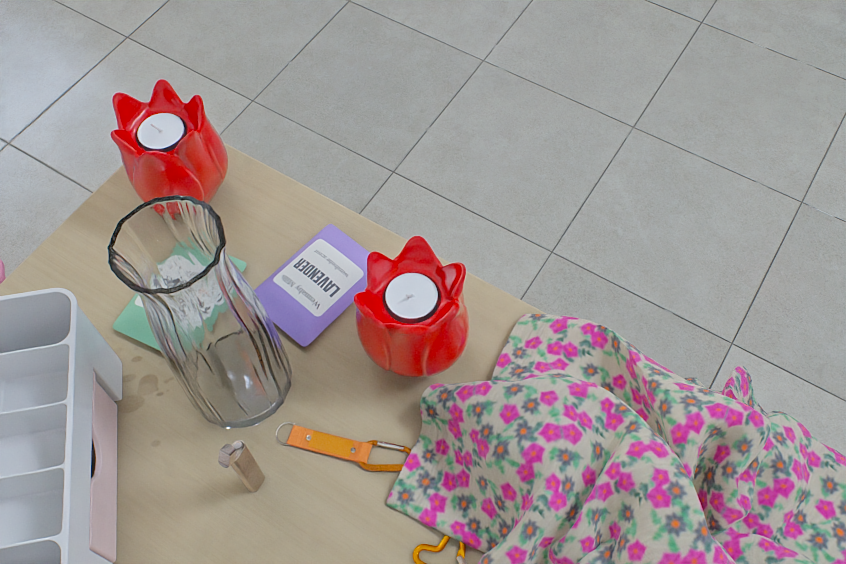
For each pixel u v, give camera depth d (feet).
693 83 6.357
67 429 1.690
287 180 2.427
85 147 6.115
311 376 2.113
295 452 2.012
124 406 2.078
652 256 5.580
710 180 5.892
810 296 5.411
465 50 6.563
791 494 1.886
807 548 1.868
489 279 5.505
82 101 6.342
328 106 6.286
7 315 1.902
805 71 6.405
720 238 5.645
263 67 6.497
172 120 2.195
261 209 2.376
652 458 1.689
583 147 6.056
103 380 1.974
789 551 1.795
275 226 2.346
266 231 2.338
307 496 1.958
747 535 1.829
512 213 5.770
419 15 6.767
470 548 1.893
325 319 2.160
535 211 5.776
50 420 1.780
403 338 1.849
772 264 5.537
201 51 6.593
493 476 1.823
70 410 1.711
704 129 6.127
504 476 1.801
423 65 6.486
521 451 1.765
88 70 6.504
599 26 6.677
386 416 2.056
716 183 5.878
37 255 2.307
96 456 1.863
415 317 1.888
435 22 6.724
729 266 5.533
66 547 1.572
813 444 1.983
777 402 5.045
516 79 6.400
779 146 6.038
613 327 5.315
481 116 6.217
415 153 6.047
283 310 2.172
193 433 2.040
